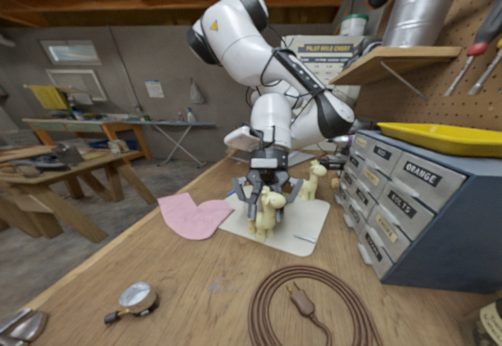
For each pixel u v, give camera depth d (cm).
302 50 83.7
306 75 32.6
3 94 273.1
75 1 175.3
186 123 238.2
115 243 32.7
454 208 16.9
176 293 24.3
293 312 22.4
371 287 25.8
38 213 114.6
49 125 243.1
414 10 32.4
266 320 21.2
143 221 39.0
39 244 124.3
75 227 116.5
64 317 21.3
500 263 20.9
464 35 34.0
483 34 26.7
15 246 122.1
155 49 225.7
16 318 20.2
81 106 280.5
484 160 18.9
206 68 232.6
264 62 33.7
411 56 35.6
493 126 27.6
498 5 24.9
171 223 37.8
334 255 31.2
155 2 170.0
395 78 56.0
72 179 170.9
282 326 21.0
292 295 23.3
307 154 93.5
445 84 37.3
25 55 244.7
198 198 49.0
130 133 300.3
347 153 60.6
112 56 235.1
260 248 32.4
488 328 17.7
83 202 177.3
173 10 206.5
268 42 210.4
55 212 108.7
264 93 64.8
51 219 123.8
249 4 38.0
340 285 25.7
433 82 40.4
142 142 300.2
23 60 248.8
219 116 268.3
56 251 118.8
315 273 27.3
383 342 19.8
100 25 223.1
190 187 55.4
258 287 25.0
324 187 57.7
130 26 214.3
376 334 20.1
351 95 92.8
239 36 33.5
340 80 69.2
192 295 24.1
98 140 301.4
